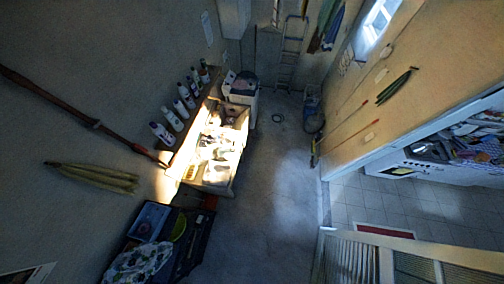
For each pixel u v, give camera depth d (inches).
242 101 88.22
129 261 32.71
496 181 78.95
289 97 136.05
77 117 25.23
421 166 71.69
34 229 22.47
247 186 93.67
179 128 45.86
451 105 32.86
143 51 35.17
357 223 83.90
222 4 65.57
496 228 84.08
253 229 81.65
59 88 22.55
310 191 92.79
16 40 18.23
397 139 45.49
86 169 26.84
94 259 32.11
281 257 75.53
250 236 79.95
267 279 71.09
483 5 30.45
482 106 30.47
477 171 73.64
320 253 71.36
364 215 86.30
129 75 32.83
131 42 32.04
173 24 43.04
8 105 18.45
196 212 54.97
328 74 117.13
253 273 72.13
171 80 46.15
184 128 47.54
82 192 27.80
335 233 65.30
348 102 78.43
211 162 62.52
